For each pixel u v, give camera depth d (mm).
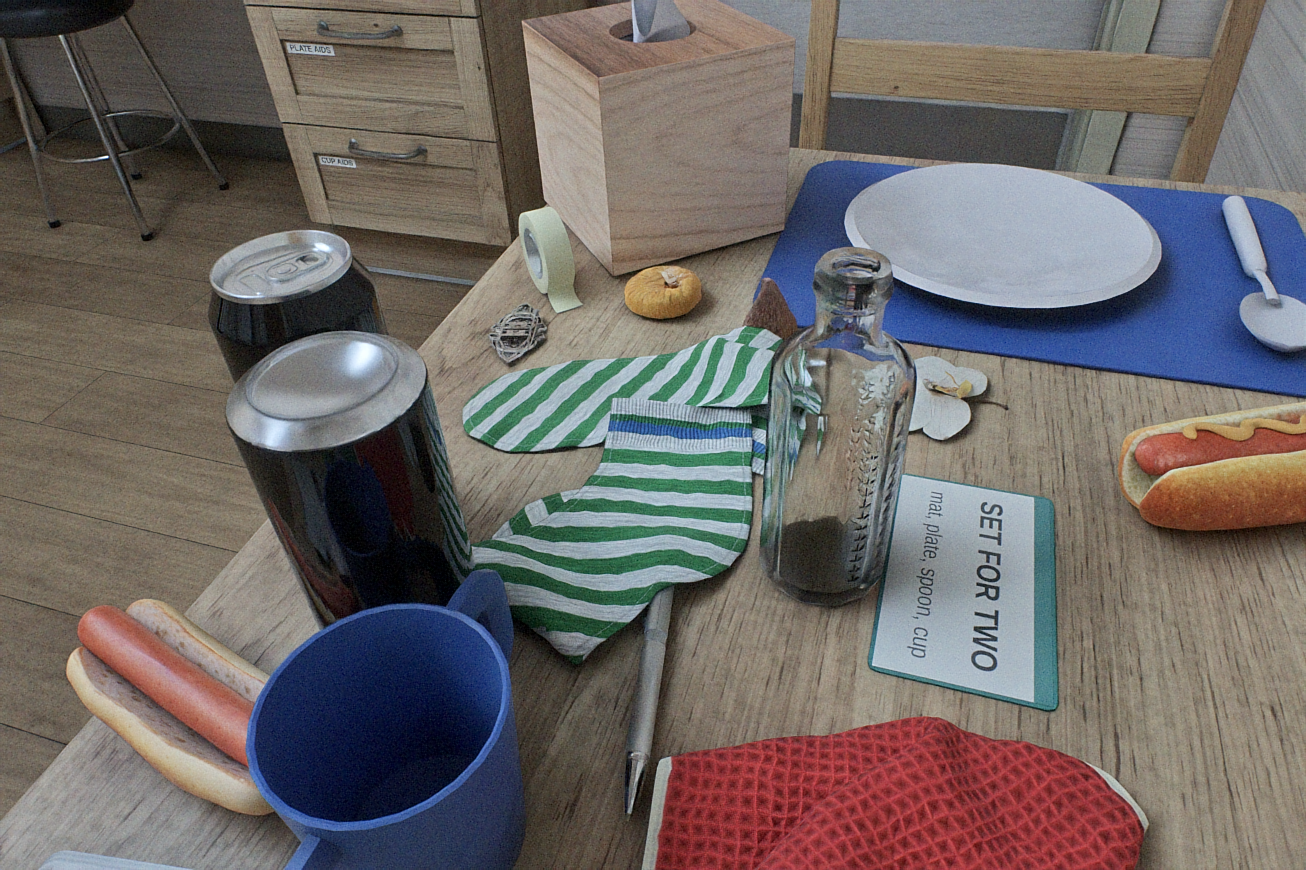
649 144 584
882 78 1061
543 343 577
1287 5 1418
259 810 320
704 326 585
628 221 611
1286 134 1326
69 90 2764
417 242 2058
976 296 559
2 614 1385
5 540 1507
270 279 354
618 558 426
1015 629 392
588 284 631
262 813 323
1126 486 434
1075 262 606
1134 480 432
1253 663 376
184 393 1806
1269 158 1378
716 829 321
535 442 498
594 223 633
